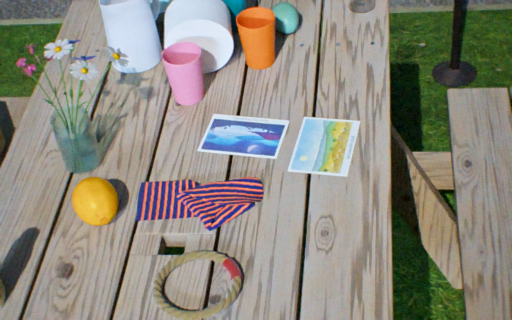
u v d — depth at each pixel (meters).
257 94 1.815
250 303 1.433
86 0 2.137
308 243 1.513
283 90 1.816
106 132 1.777
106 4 1.881
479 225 1.877
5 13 3.490
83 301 1.471
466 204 1.923
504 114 2.117
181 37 1.821
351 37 1.923
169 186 1.643
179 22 1.806
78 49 1.993
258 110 1.778
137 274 1.501
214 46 1.841
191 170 1.672
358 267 1.464
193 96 1.796
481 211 1.904
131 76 1.902
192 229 1.563
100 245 1.558
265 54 1.847
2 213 1.640
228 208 1.574
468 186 1.961
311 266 1.476
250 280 1.467
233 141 1.717
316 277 1.458
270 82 1.839
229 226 1.559
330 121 1.731
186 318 1.410
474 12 3.177
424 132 2.752
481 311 1.720
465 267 1.800
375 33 1.925
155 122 1.784
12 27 3.407
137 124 1.785
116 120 1.801
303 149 1.681
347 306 1.410
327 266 1.472
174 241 1.572
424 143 2.717
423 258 2.395
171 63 1.803
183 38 1.823
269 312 1.417
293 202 1.586
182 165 1.685
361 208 1.559
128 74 1.908
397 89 2.914
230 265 1.470
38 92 1.894
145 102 1.833
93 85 1.892
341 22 1.967
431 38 3.093
